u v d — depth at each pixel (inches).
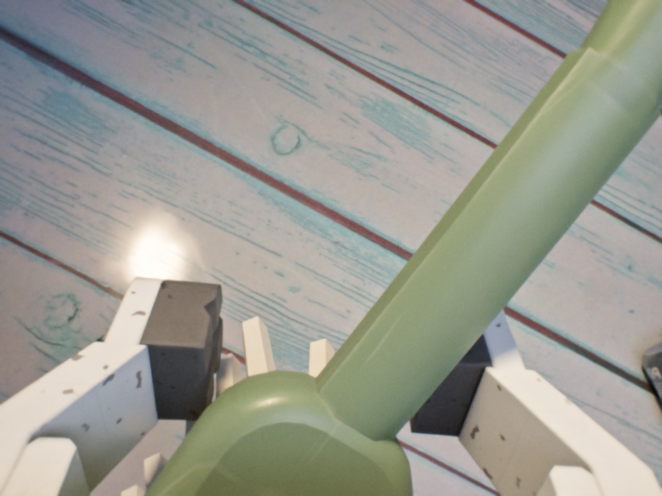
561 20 22.72
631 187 21.01
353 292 17.45
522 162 2.87
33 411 2.73
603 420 18.02
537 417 3.02
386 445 3.23
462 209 2.96
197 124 17.95
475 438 3.55
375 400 3.11
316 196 18.12
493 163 2.97
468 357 3.37
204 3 19.32
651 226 20.69
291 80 19.18
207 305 3.54
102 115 17.36
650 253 20.32
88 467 3.12
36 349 15.05
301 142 18.57
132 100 17.71
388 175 18.92
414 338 3.03
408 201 18.80
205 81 18.46
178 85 18.21
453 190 19.30
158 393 3.47
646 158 21.58
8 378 14.71
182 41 18.70
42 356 15.04
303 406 3.08
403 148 19.35
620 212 20.57
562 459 2.93
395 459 3.23
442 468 16.47
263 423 3.03
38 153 16.59
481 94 20.76
